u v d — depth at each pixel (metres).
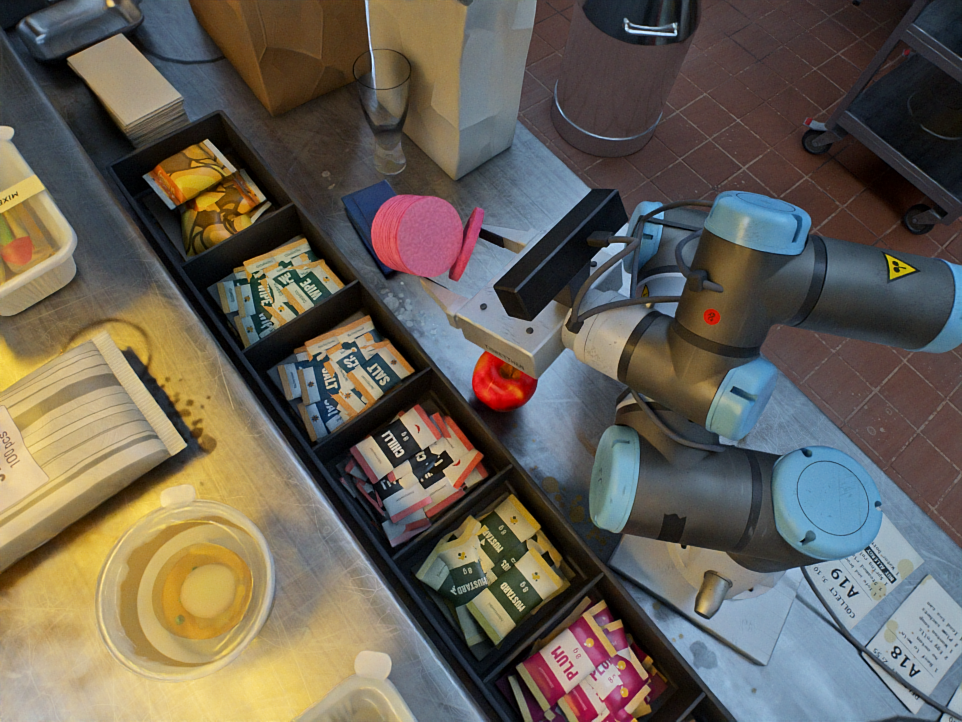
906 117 1.989
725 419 0.424
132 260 0.610
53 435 0.480
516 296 0.434
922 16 1.710
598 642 0.597
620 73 1.782
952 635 0.657
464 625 0.607
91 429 0.490
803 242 0.389
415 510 0.645
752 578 0.591
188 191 0.762
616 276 0.535
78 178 0.647
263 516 0.518
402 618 0.493
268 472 0.533
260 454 0.540
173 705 0.456
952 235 2.056
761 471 0.503
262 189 0.832
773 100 2.259
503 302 0.454
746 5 2.479
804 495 0.485
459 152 0.816
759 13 2.464
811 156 2.156
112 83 0.825
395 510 0.642
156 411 0.527
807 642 0.647
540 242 0.464
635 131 1.996
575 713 0.576
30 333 0.571
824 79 2.328
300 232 0.802
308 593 0.496
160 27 0.957
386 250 0.552
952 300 0.387
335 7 0.818
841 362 1.823
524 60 0.767
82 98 0.888
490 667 0.596
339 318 0.750
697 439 0.509
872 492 0.490
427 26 0.691
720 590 0.598
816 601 0.665
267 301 0.731
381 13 0.746
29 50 0.881
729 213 0.387
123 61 0.843
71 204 0.632
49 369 0.517
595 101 1.899
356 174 0.861
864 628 0.656
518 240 0.579
